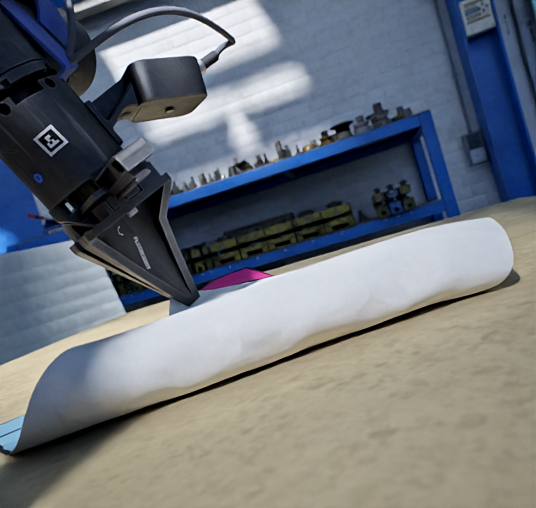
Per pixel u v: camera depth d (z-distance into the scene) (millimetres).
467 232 294
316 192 3604
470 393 157
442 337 223
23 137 304
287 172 3175
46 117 305
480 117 3321
